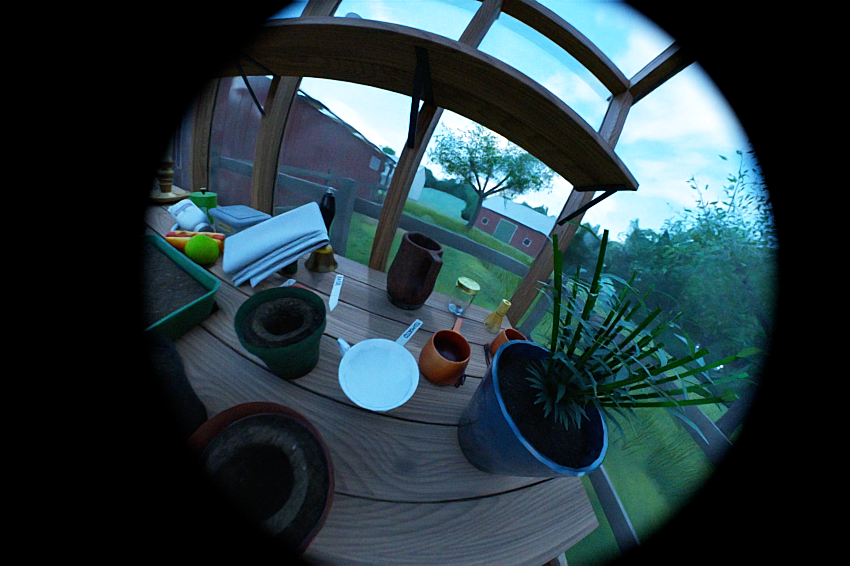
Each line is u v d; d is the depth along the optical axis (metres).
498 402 0.115
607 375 0.093
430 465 0.138
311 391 0.153
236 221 0.207
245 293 0.187
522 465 0.089
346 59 0.164
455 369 0.234
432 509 0.093
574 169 0.331
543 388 0.135
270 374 0.131
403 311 0.387
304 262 0.349
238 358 0.114
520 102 0.208
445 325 0.411
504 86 0.184
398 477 0.114
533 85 0.162
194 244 0.120
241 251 0.182
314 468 0.057
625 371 0.070
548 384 0.139
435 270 0.322
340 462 0.102
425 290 0.340
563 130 0.225
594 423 0.125
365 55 0.157
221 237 0.188
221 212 0.193
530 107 0.209
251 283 0.197
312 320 0.159
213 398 0.064
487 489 0.125
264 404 0.065
